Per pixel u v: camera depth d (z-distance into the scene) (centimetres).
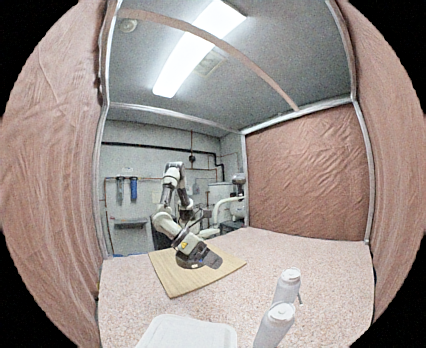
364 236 37.8
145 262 55.9
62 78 9.8
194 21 48.6
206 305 30.6
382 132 19.8
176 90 134.1
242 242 85.1
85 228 35.4
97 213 50.1
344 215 54.0
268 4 28.1
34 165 7.8
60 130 17.1
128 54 66.1
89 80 25.2
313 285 28.9
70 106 19.0
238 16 41.4
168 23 21.2
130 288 33.0
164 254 65.5
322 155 69.3
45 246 7.4
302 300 23.9
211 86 132.1
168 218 32.0
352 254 33.7
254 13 39.3
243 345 12.4
